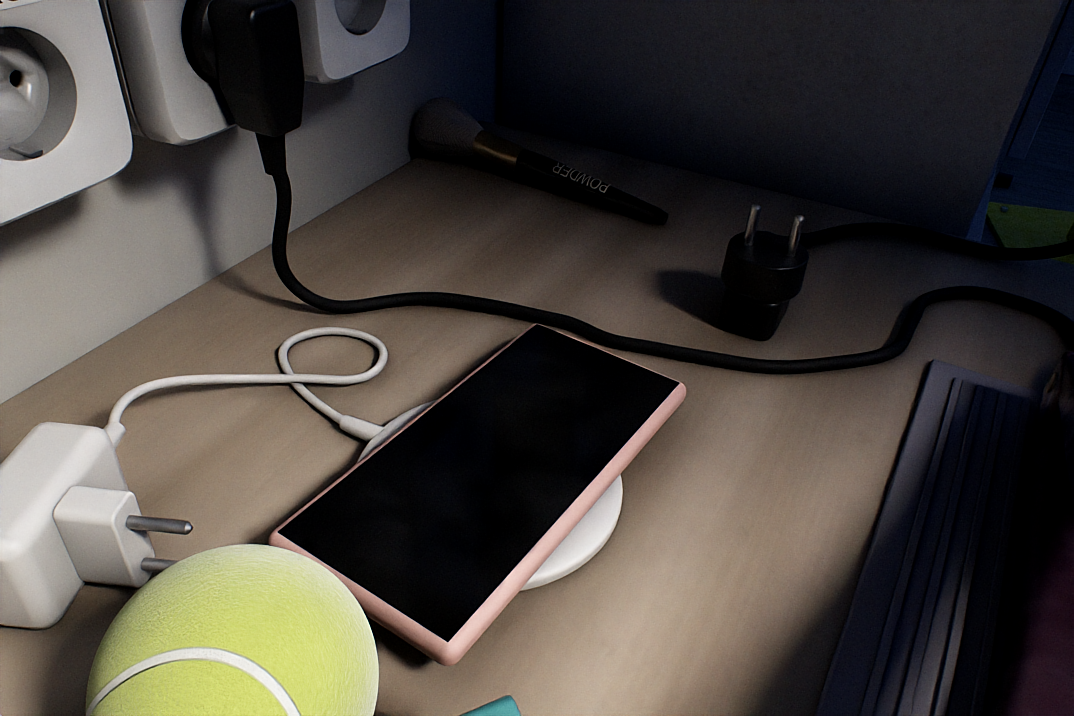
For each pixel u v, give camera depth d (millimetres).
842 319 409
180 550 279
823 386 365
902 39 472
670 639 259
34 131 279
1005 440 336
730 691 246
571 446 299
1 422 326
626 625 263
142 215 374
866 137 509
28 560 234
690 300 417
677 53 537
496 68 610
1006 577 280
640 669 250
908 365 380
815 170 534
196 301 399
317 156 466
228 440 323
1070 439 268
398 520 267
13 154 270
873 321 408
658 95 558
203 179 398
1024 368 382
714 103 543
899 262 457
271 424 331
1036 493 291
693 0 515
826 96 508
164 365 359
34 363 349
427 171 527
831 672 249
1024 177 2471
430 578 250
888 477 321
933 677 249
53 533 243
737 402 354
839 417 349
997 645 259
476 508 273
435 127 520
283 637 183
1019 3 438
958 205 504
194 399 341
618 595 272
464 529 266
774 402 355
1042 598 252
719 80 533
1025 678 230
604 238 465
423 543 260
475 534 264
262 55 303
